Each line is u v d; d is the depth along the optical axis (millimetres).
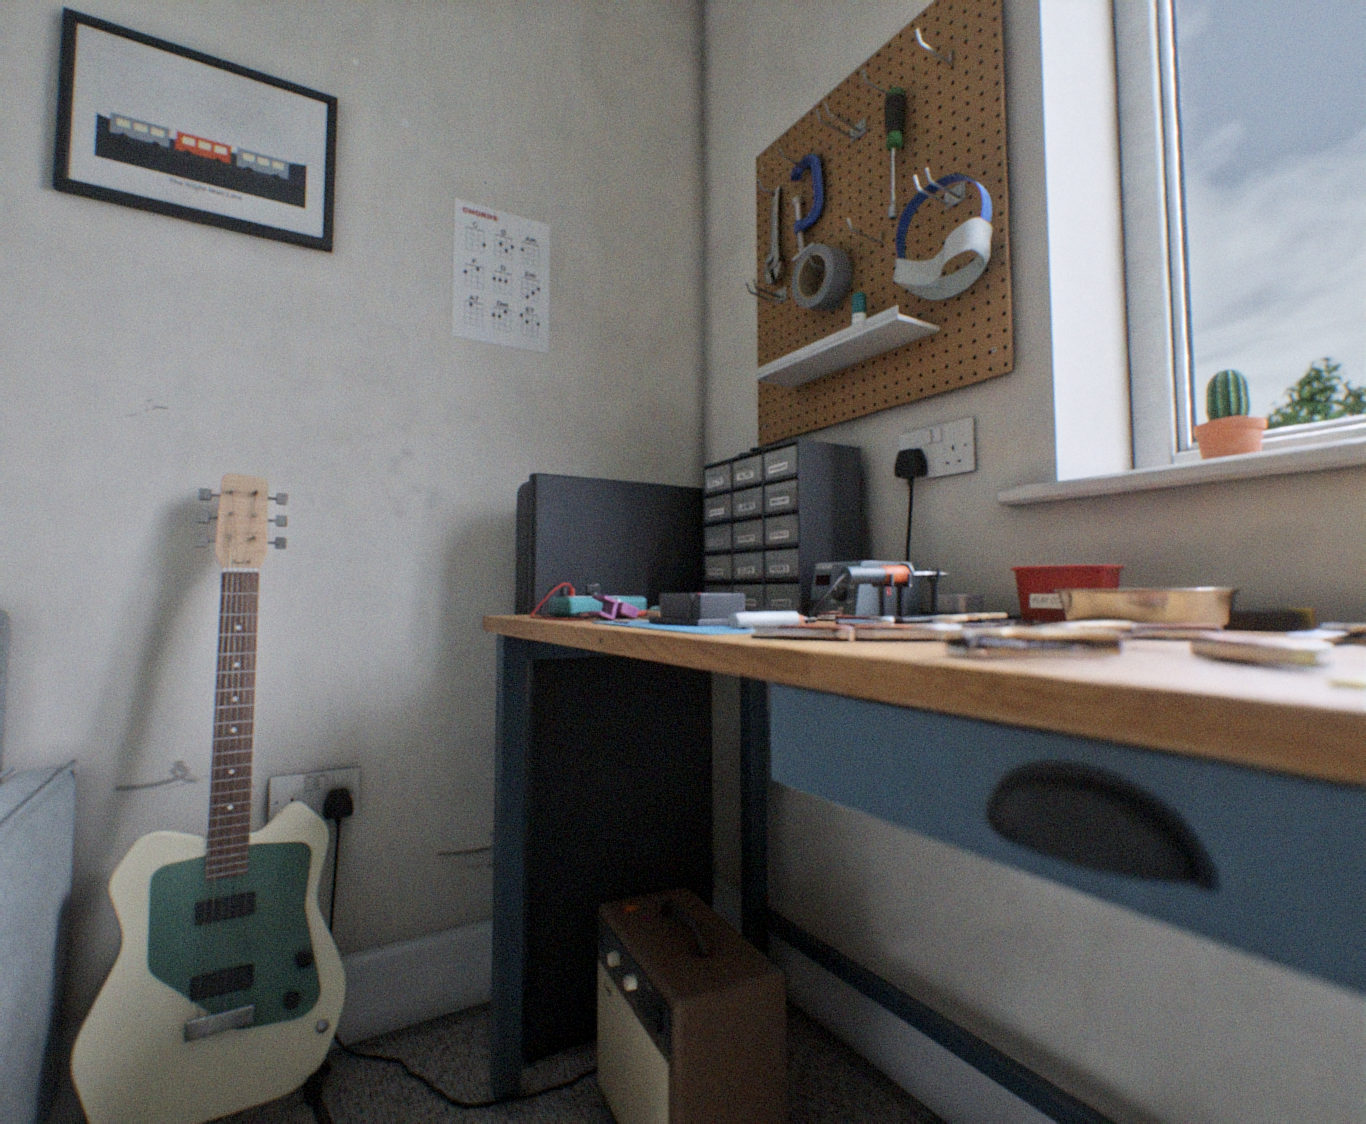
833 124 1345
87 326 1130
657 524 1394
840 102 1331
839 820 1305
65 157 1111
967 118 1084
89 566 1115
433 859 1360
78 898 1086
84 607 1109
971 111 1078
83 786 1096
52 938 927
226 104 1235
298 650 1260
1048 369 983
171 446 1179
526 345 1517
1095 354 1036
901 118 1172
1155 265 1056
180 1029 931
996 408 1052
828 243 1347
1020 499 977
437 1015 1333
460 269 1451
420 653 1369
